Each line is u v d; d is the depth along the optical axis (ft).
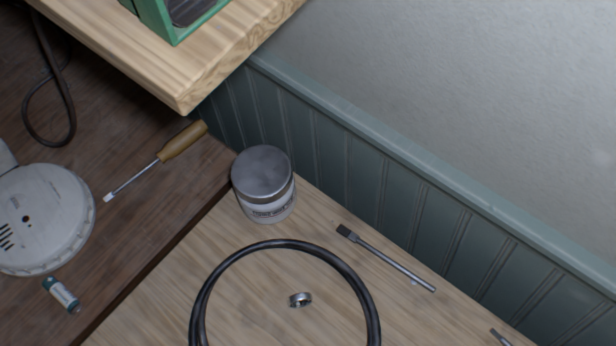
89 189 2.272
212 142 2.374
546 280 1.751
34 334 2.048
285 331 1.825
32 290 2.127
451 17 1.232
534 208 1.528
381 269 1.897
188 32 1.010
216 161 2.330
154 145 2.387
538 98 1.231
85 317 2.065
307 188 2.058
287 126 2.218
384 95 1.617
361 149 1.933
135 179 2.317
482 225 1.759
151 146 2.386
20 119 2.499
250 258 1.948
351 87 1.705
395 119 1.669
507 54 1.201
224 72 1.029
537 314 1.939
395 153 1.697
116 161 2.364
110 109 2.490
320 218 1.999
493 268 1.925
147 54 1.006
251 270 1.928
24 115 2.481
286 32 1.732
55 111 2.506
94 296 2.099
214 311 1.872
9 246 2.086
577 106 1.174
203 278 1.928
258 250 1.945
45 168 2.244
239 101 2.365
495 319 1.797
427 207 1.916
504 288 1.965
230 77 2.248
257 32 1.043
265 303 1.872
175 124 2.430
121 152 2.383
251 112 2.362
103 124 2.456
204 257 1.962
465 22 1.215
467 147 1.531
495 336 1.732
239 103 2.380
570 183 1.359
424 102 1.515
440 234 1.996
